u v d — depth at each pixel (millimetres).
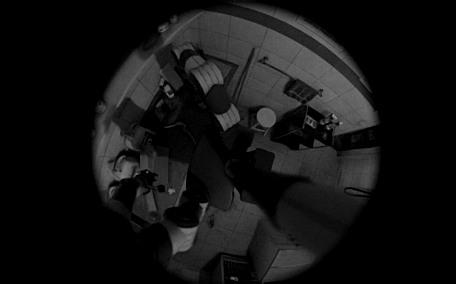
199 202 363
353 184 1657
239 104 1914
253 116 1824
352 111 936
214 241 1647
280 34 625
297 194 68
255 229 1767
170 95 887
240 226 1742
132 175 712
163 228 173
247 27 657
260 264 1164
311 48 620
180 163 899
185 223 216
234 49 911
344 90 787
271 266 984
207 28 741
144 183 354
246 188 165
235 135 559
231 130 494
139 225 761
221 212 1732
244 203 1800
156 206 822
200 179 512
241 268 1457
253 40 759
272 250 1124
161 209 825
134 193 258
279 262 1002
